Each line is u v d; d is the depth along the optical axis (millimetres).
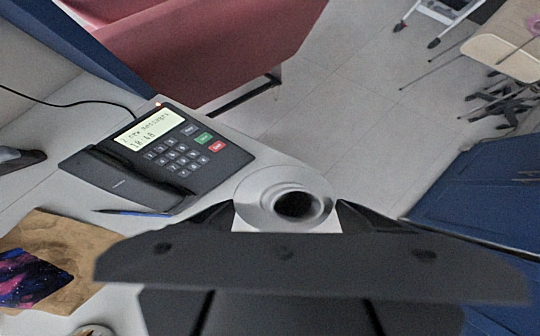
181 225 61
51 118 273
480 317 511
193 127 236
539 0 765
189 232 53
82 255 245
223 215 102
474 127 1203
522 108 1165
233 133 293
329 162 1092
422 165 1139
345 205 101
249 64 612
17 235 247
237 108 1087
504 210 678
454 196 889
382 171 1112
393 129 1153
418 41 1250
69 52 208
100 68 215
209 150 248
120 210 266
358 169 1101
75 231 252
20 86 246
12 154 229
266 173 114
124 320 249
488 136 1203
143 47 340
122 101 285
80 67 277
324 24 1206
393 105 1174
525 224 599
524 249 549
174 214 248
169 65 399
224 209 104
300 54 1165
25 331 238
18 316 240
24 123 270
